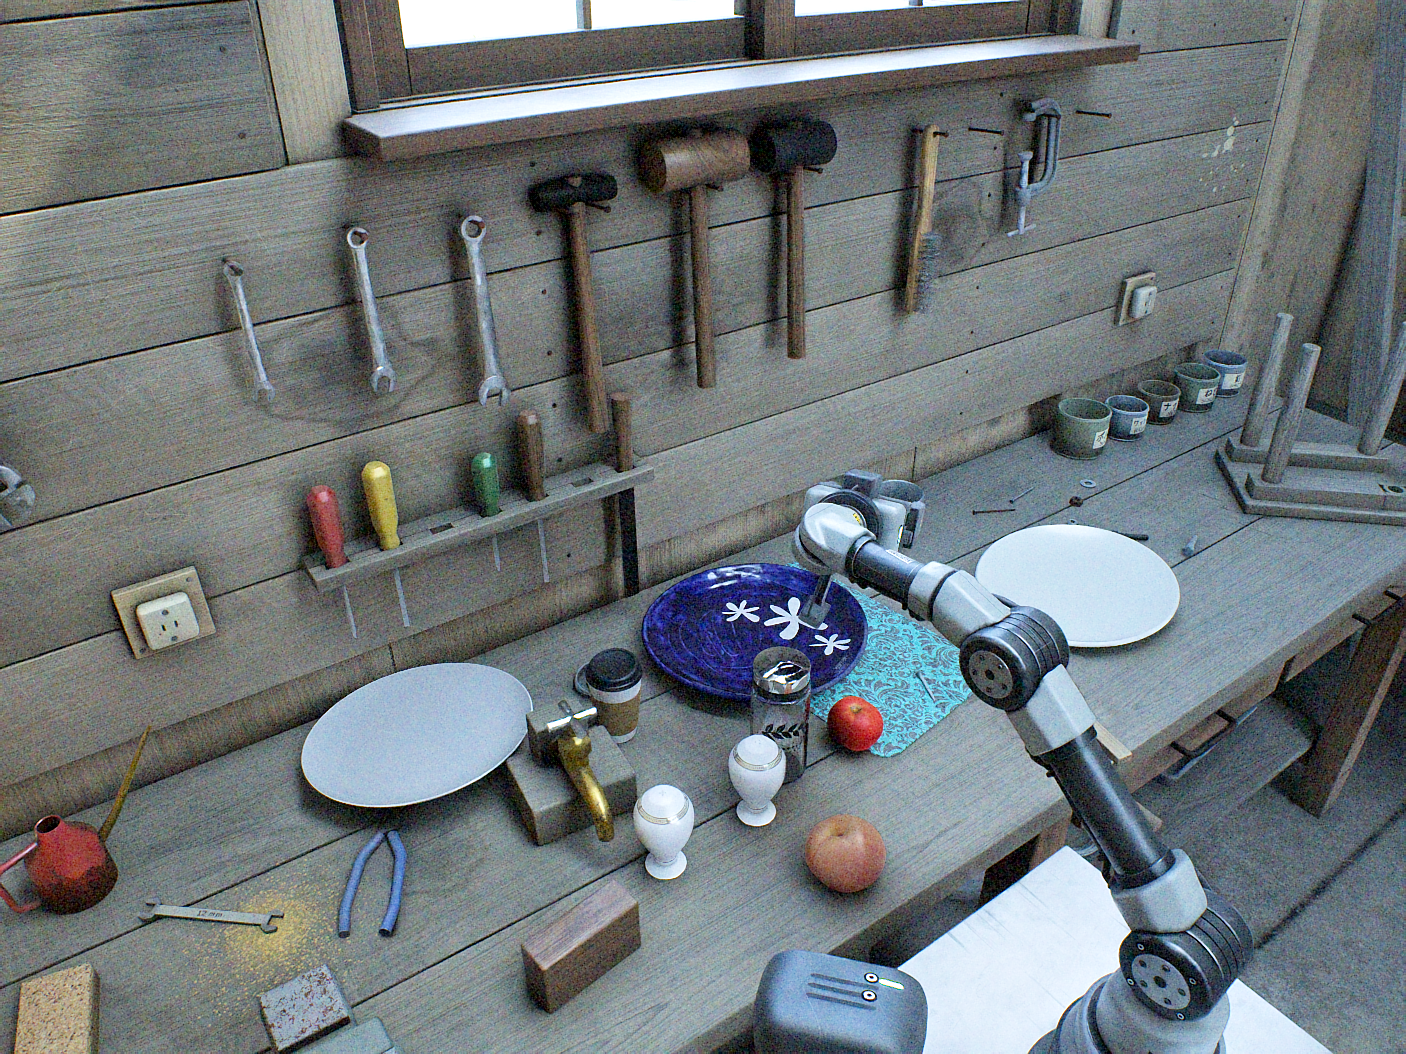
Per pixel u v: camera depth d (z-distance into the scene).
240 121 0.916
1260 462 1.748
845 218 1.382
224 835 1.108
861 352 1.514
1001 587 1.474
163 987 0.950
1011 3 1.445
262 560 1.119
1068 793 0.780
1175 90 1.669
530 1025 0.920
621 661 1.193
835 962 0.547
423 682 1.308
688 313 1.303
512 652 1.375
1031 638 0.771
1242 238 2.031
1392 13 1.742
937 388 1.651
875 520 0.965
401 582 1.234
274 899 1.037
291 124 0.959
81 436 0.955
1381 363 1.955
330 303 1.038
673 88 1.098
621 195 1.174
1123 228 1.760
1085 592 1.449
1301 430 1.906
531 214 1.122
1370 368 1.973
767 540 1.607
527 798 1.082
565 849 1.093
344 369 1.077
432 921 1.016
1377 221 1.877
